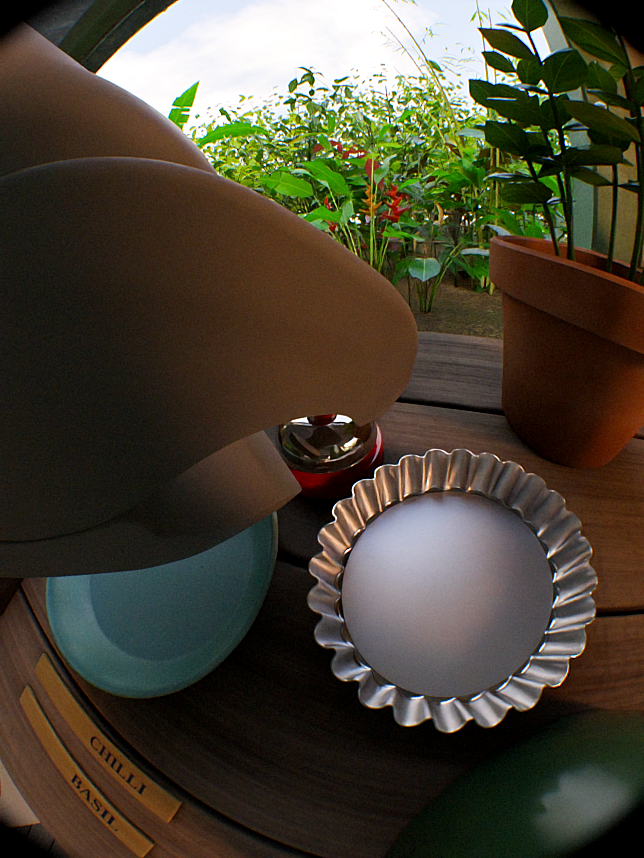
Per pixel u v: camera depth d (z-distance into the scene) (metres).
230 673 0.085
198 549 0.067
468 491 0.130
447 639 0.082
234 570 0.119
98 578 0.119
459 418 0.172
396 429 0.176
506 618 0.080
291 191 2.253
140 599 0.109
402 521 0.127
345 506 0.120
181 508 0.060
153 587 0.115
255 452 0.099
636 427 0.082
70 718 0.053
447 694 0.065
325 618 0.083
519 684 0.054
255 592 0.101
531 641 0.069
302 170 2.409
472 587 0.095
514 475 0.113
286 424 0.145
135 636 0.094
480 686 0.063
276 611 0.106
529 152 0.077
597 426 0.093
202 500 0.068
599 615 0.070
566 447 0.114
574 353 0.084
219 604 0.106
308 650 0.091
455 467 0.130
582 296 0.064
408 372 0.073
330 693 0.076
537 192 0.084
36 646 0.083
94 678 0.062
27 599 0.114
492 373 0.202
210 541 0.068
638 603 0.054
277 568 0.121
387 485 0.133
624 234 0.171
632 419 0.078
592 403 0.088
